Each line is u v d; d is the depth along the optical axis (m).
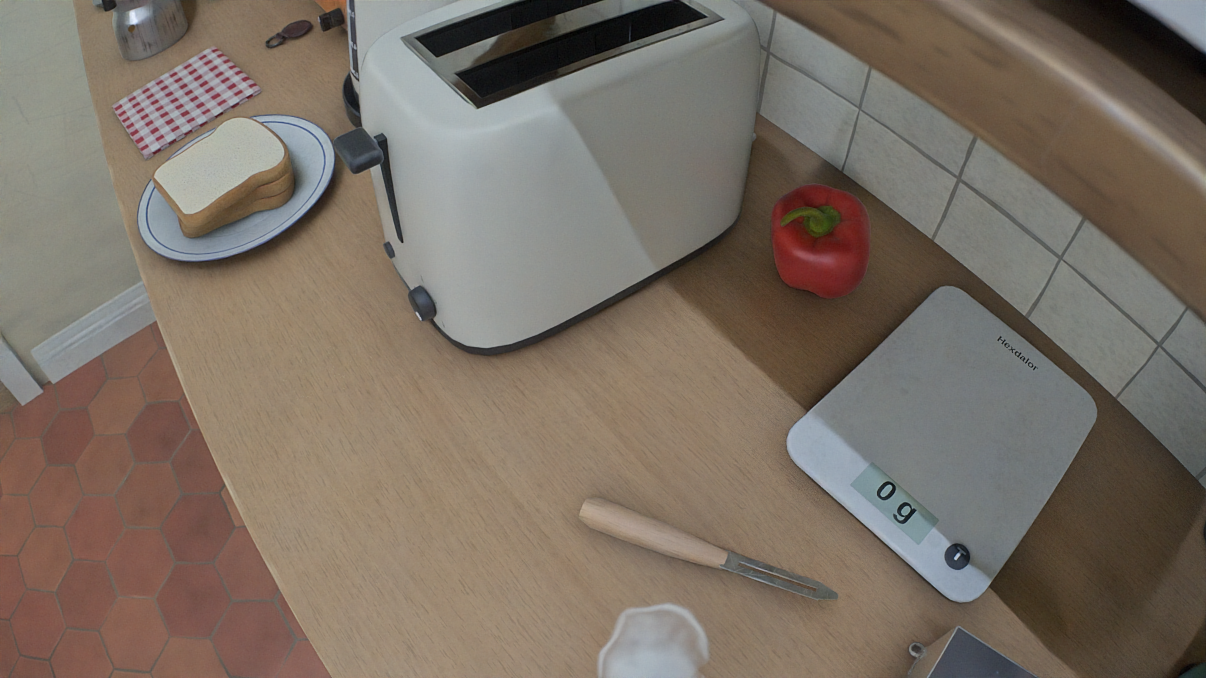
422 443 0.490
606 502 0.448
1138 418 0.503
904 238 0.622
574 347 0.542
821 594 0.415
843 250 0.521
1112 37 0.120
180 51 0.821
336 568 0.431
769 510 0.464
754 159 0.679
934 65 0.130
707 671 0.398
